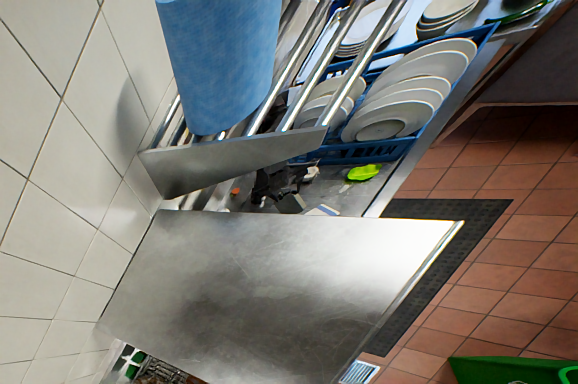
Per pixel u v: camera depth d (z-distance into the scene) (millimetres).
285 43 784
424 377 1189
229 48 293
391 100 618
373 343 1304
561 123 1072
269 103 380
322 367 401
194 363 526
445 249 1208
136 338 623
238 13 262
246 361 468
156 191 651
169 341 568
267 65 332
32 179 373
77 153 410
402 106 597
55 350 673
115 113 427
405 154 731
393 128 670
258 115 383
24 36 279
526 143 1118
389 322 1282
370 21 813
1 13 255
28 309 510
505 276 1096
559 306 1007
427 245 354
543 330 1021
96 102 389
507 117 1163
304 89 349
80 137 399
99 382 1081
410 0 754
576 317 982
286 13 381
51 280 519
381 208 735
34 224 416
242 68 318
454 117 1263
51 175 394
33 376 655
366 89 815
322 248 426
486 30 621
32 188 381
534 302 1043
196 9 259
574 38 775
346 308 395
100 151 444
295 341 428
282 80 373
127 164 515
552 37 795
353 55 854
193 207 893
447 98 690
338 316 399
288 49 823
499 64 718
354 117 702
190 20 270
